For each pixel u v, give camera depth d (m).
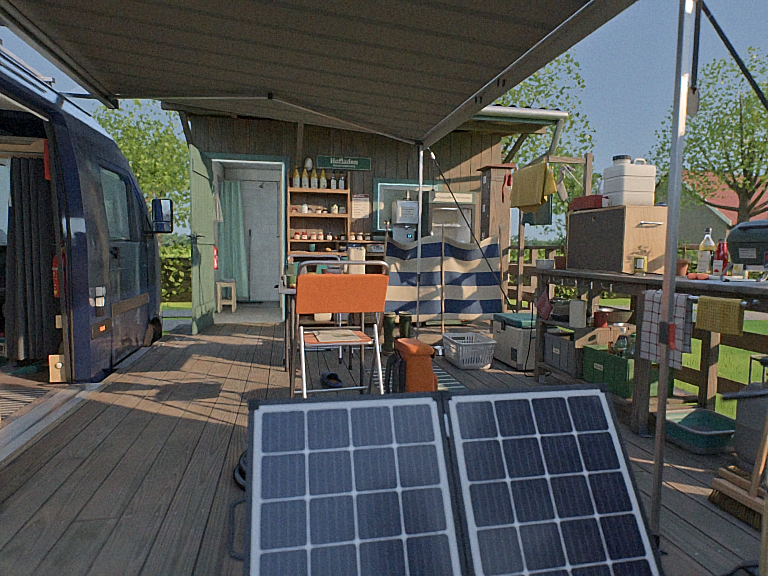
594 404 1.496
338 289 2.493
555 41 2.182
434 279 4.755
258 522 1.191
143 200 4.755
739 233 2.089
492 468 1.351
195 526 1.667
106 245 3.663
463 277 4.902
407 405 1.391
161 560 1.484
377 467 1.299
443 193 5.913
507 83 2.654
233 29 2.414
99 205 3.587
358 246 6.037
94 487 1.926
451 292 4.844
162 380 3.474
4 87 2.670
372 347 4.347
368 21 2.187
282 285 3.246
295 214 5.988
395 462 1.313
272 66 2.850
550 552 1.277
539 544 1.281
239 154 5.993
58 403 2.938
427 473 1.314
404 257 4.709
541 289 3.508
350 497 1.253
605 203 2.944
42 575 1.410
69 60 3.019
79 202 3.274
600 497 1.367
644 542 1.331
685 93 1.462
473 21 2.109
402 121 3.749
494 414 1.425
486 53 2.414
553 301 3.478
